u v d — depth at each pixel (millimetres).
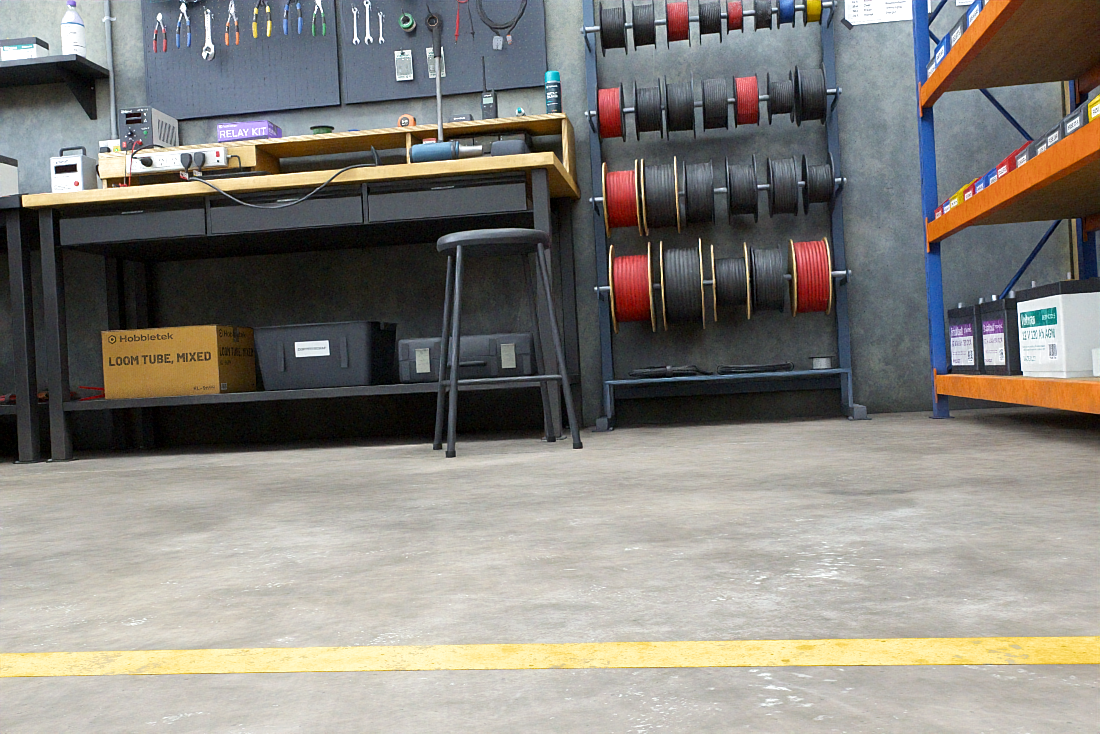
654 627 877
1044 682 683
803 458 2291
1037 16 2683
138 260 4110
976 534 1239
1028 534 1222
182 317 4295
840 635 821
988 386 2770
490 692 722
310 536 1511
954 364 3319
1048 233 3382
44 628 1003
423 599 1037
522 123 3842
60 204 3583
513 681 744
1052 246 3806
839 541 1239
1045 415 3290
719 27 3805
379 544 1402
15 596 1176
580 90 4053
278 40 4207
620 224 3793
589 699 695
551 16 4068
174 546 1487
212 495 2178
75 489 2501
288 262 4228
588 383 4053
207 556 1381
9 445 4408
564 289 3962
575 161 4029
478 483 2127
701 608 936
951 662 735
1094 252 3344
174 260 4168
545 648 827
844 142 3910
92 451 4198
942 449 2332
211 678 796
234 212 3534
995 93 3833
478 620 935
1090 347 2376
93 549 1502
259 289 4246
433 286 4141
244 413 4257
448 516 1646
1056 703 642
